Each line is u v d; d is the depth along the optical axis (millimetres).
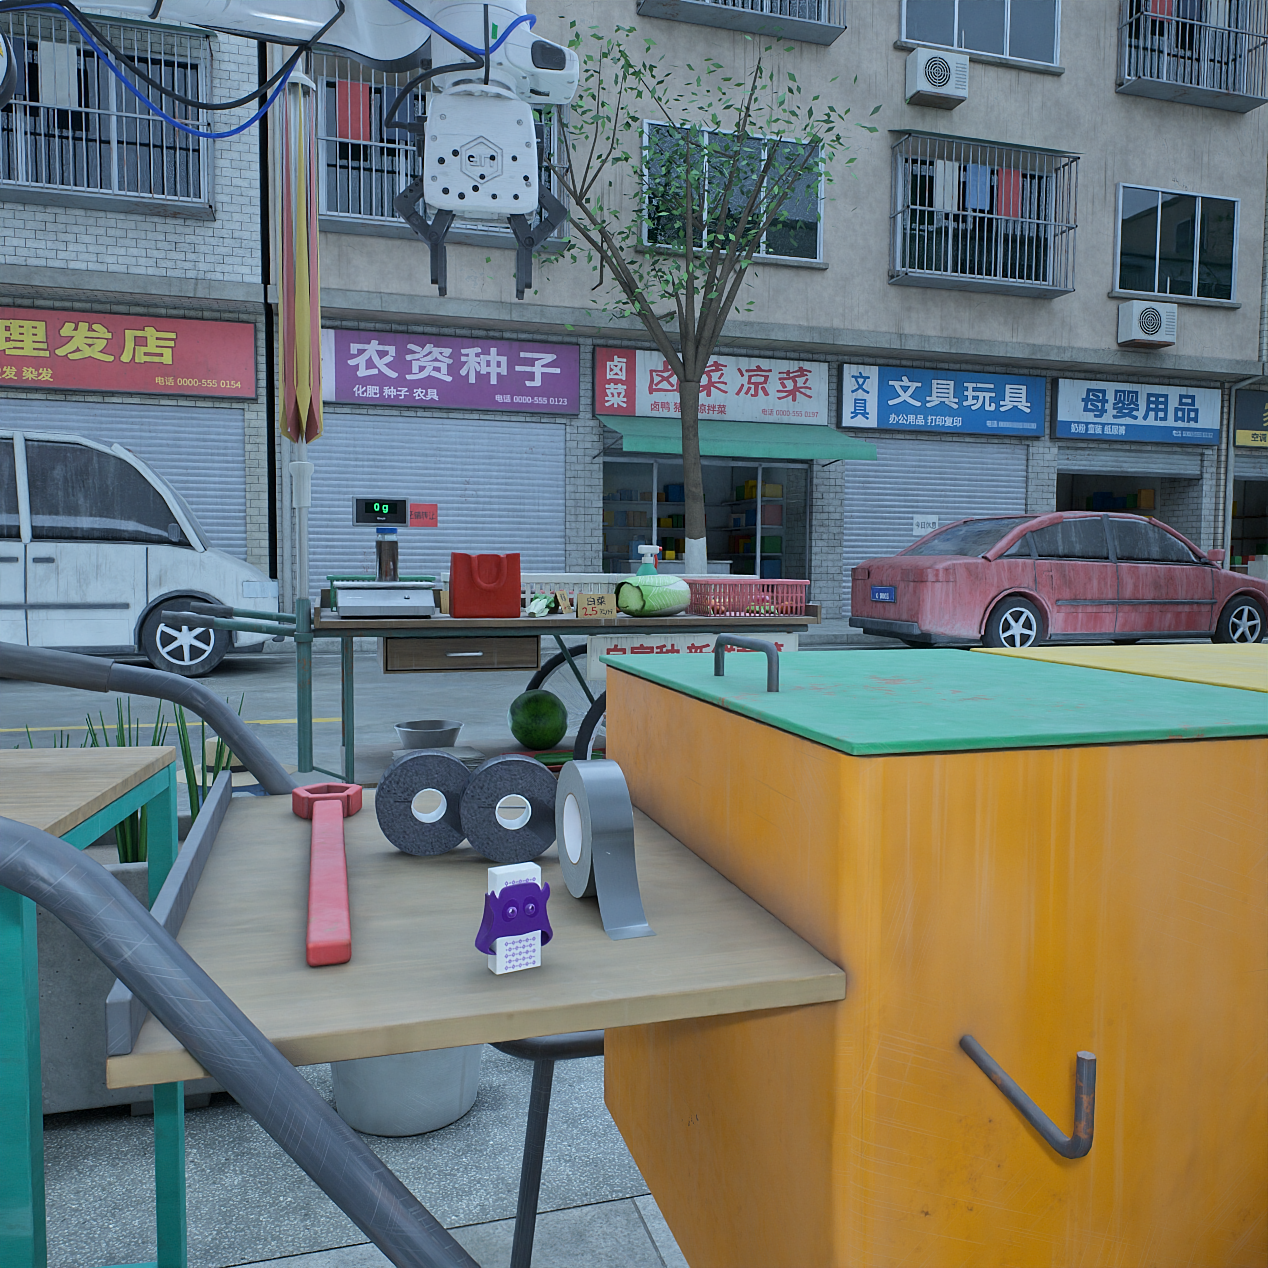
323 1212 1468
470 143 922
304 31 995
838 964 635
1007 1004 652
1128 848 671
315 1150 507
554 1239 1414
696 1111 883
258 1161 1592
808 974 615
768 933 683
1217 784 688
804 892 678
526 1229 1189
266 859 843
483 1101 1773
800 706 756
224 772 1048
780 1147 719
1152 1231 698
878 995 626
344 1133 519
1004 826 643
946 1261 652
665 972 617
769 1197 738
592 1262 1368
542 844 842
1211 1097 704
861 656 1172
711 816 840
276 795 1072
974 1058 628
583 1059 1926
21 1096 756
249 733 1073
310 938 624
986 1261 661
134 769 1004
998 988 650
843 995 619
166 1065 514
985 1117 653
